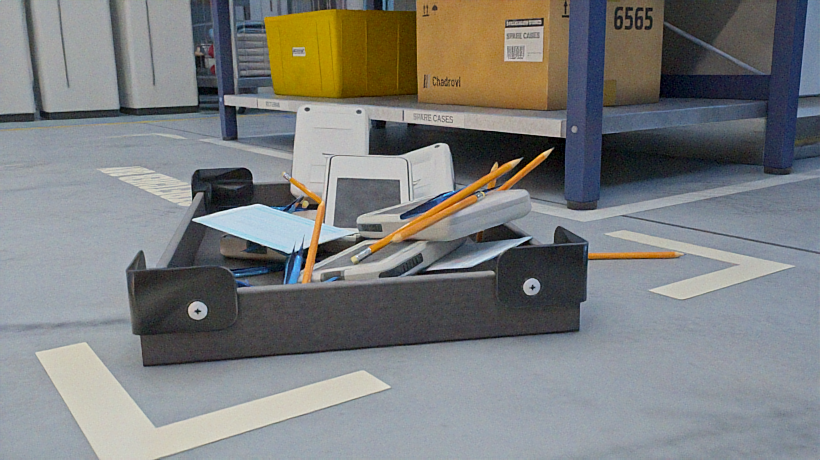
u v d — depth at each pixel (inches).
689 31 66.71
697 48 66.30
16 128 117.62
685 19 66.87
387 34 79.64
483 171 64.12
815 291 30.43
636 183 56.58
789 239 38.86
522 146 81.35
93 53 135.23
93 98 136.47
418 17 65.67
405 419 20.31
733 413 20.31
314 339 24.88
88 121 129.51
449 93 63.34
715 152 67.13
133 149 85.89
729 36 63.73
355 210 36.47
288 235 33.36
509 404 21.06
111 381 23.07
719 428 19.52
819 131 68.07
